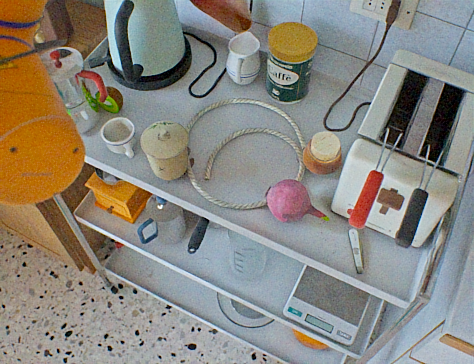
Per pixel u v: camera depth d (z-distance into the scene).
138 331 1.608
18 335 1.596
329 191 0.894
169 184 0.902
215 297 1.505
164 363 1.555
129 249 1.587
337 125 0.973
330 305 1.120
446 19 0.836
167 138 0.828
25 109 0.412
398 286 0.799
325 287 1.142
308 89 1.006
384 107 0.770
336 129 0.960
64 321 1.623
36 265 1.727
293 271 1.187
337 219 0.864
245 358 1.563
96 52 1.057
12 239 1.780
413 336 0.978
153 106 0.998
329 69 1.061
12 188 0.431
